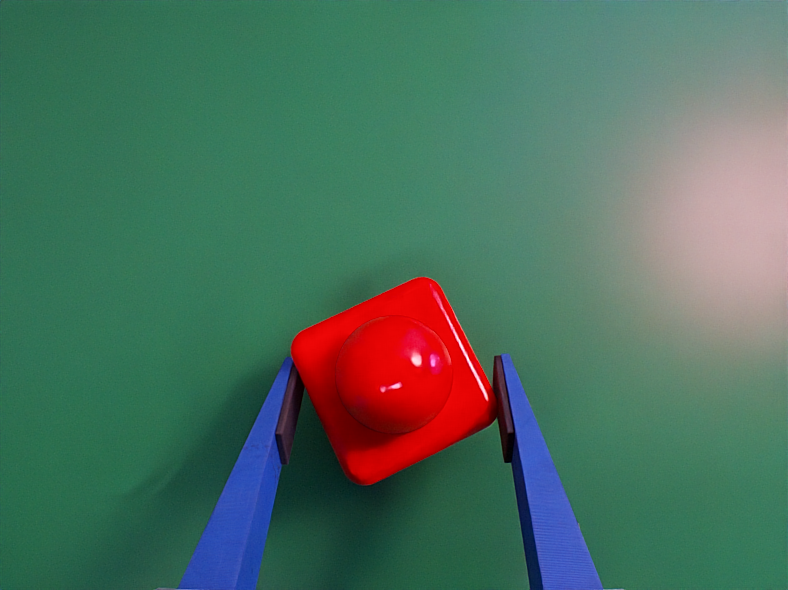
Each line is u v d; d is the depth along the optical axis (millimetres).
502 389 170
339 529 200
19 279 220
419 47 244
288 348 215
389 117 236
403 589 195
